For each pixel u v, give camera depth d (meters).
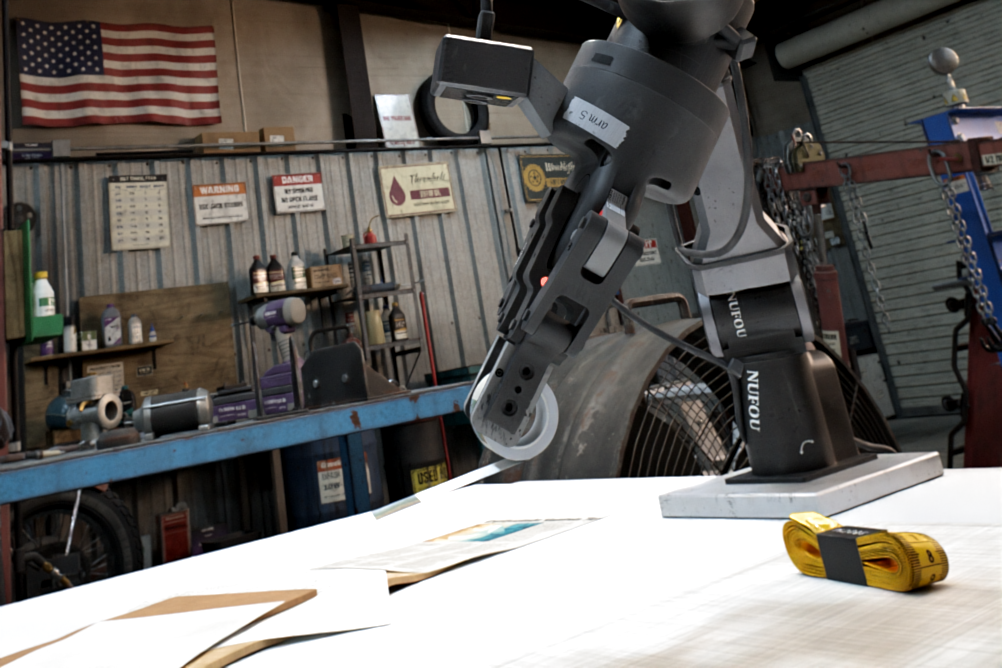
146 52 6.814
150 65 6.793
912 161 3.483
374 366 6.723
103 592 0.940
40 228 5.926
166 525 5.475
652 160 0.446
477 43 0.467
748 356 0.822
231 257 6.471
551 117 0.472
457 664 0.512
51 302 3.198
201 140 6.693
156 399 1.984
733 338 0.828
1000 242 3.774
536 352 0.437
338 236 6.936
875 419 2.058
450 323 7.149
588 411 1.785
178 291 6.184
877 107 8.555
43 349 5.576
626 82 0.456
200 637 0.630
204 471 5.945
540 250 0.450
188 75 6.878
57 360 5.697
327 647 0.592
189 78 6.875
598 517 0.871
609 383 1.811
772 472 0.790
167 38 6.924
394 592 0.713
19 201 5.942
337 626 0.626
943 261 8.014
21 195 5.959
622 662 0.456
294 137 7.045
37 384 5.601
